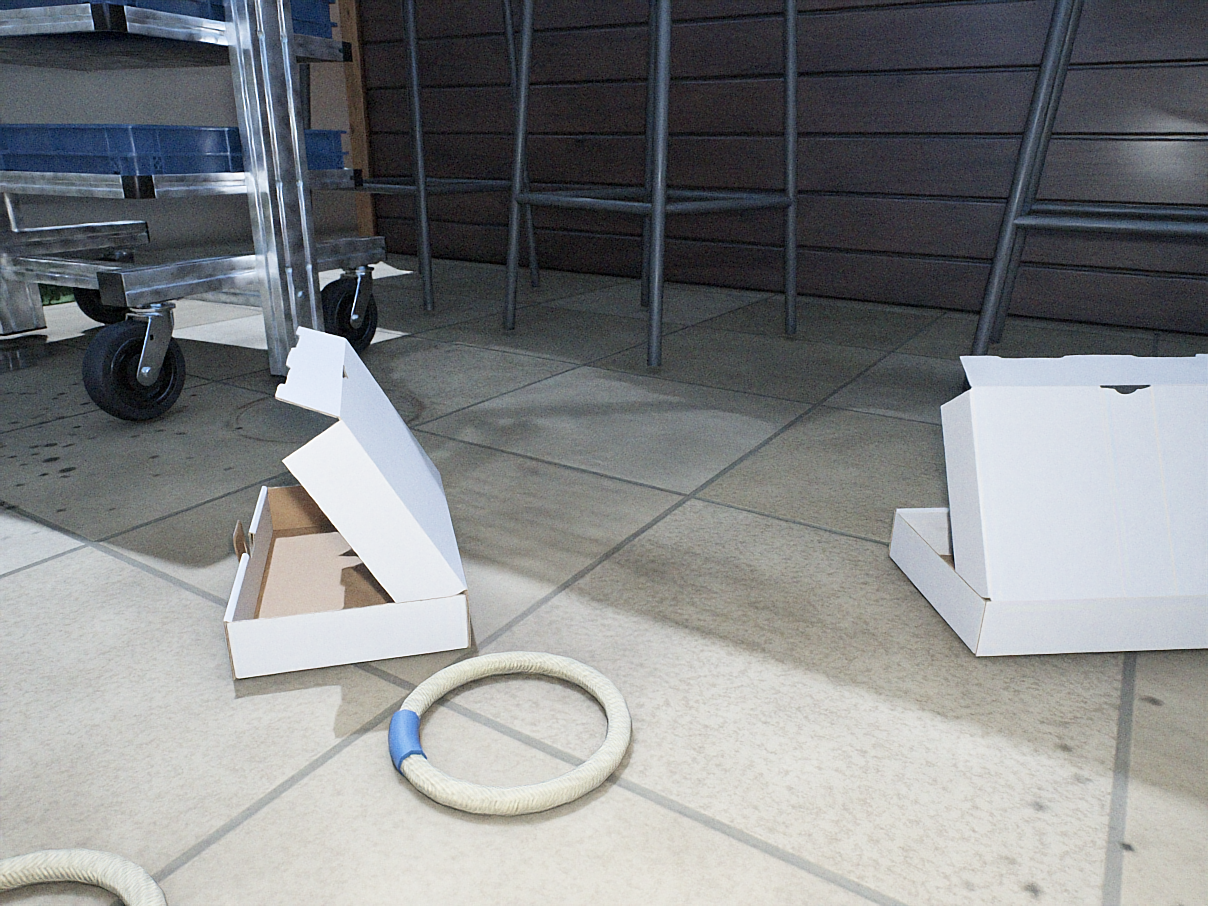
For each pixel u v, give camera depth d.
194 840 0.440
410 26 1.632
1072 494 0.602
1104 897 0.412
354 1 2.520
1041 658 0.606
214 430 1.061
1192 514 0.606
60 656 0.594
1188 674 0.589
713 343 1.561
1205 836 0.450
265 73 1.119
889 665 0.595
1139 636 0.606
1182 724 0.537
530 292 2.076
